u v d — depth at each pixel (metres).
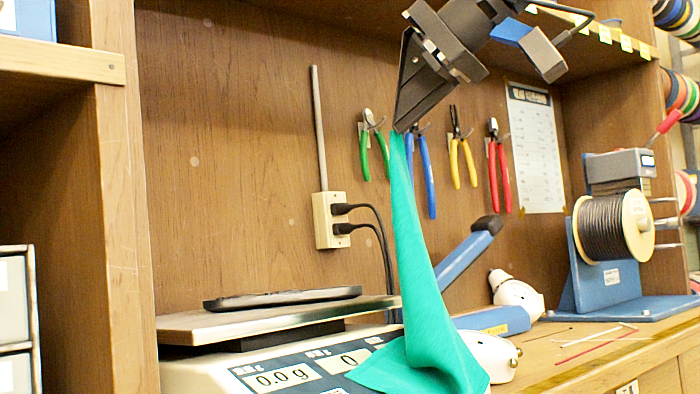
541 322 1.227
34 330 0.402
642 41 1.419
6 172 0.565
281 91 0.931
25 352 0.411
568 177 1.540
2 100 0.453
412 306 0.570
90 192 0.437
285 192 0.912
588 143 1.510
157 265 0.759
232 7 0.888
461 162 1.231
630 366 0.816
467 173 1.241
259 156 0.888
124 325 0.423
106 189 0.426
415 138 1.140
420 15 0.593
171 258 0.774
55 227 0.483
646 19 1.413
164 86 0.797
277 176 0.906
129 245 0.432
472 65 0.613
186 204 0.797
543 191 1.441
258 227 0.871
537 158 1.440
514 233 1.334
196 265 0.796
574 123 1.534
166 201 0.779
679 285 1.370
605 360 0.799
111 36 0.442
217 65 0.857
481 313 1.050
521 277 1.332
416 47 0.643
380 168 1.063
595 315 1.160
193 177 0.809
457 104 1.247
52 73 0.407
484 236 1.101
